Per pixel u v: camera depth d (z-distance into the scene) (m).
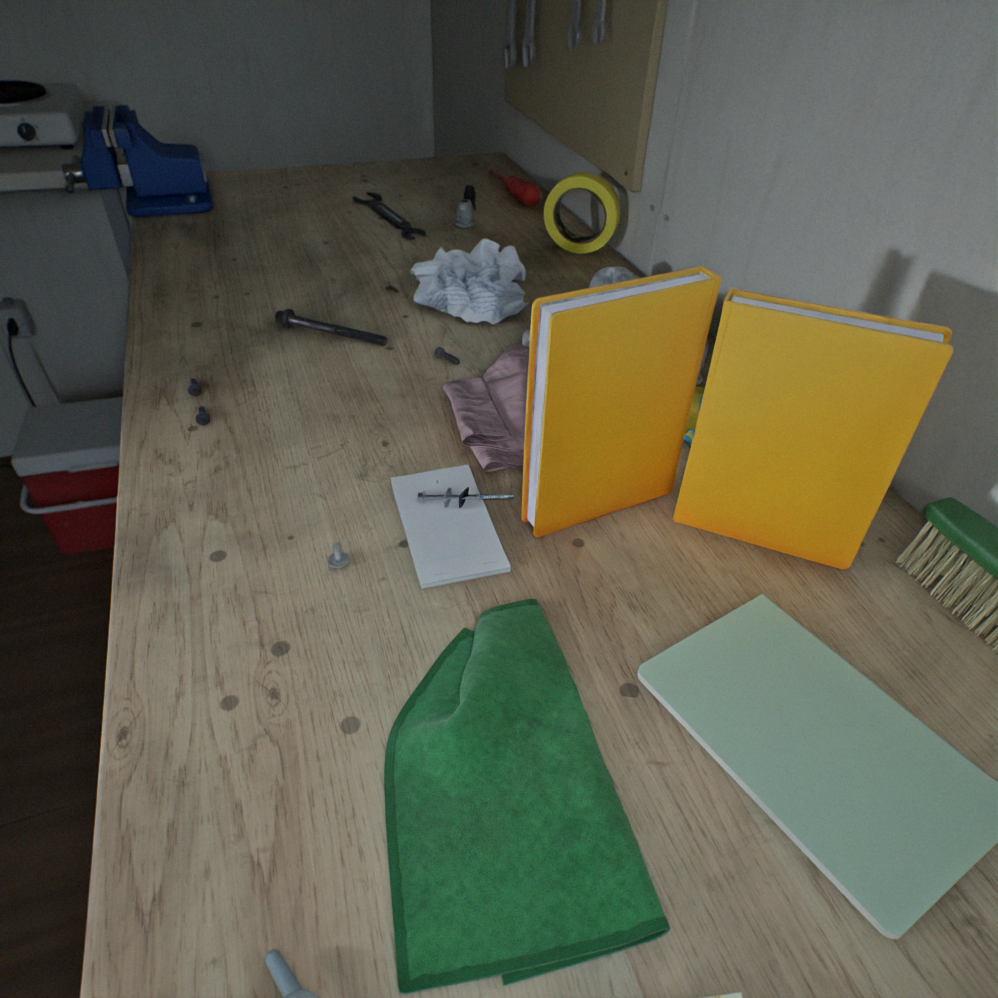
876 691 0.539
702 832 0.463
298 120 1.885
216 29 1.722
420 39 1.865
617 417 0.614
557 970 0.405
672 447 0.672
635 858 0.439
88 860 1.318
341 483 0.711
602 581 0.622
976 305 0.617
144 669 0.544
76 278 1.942
